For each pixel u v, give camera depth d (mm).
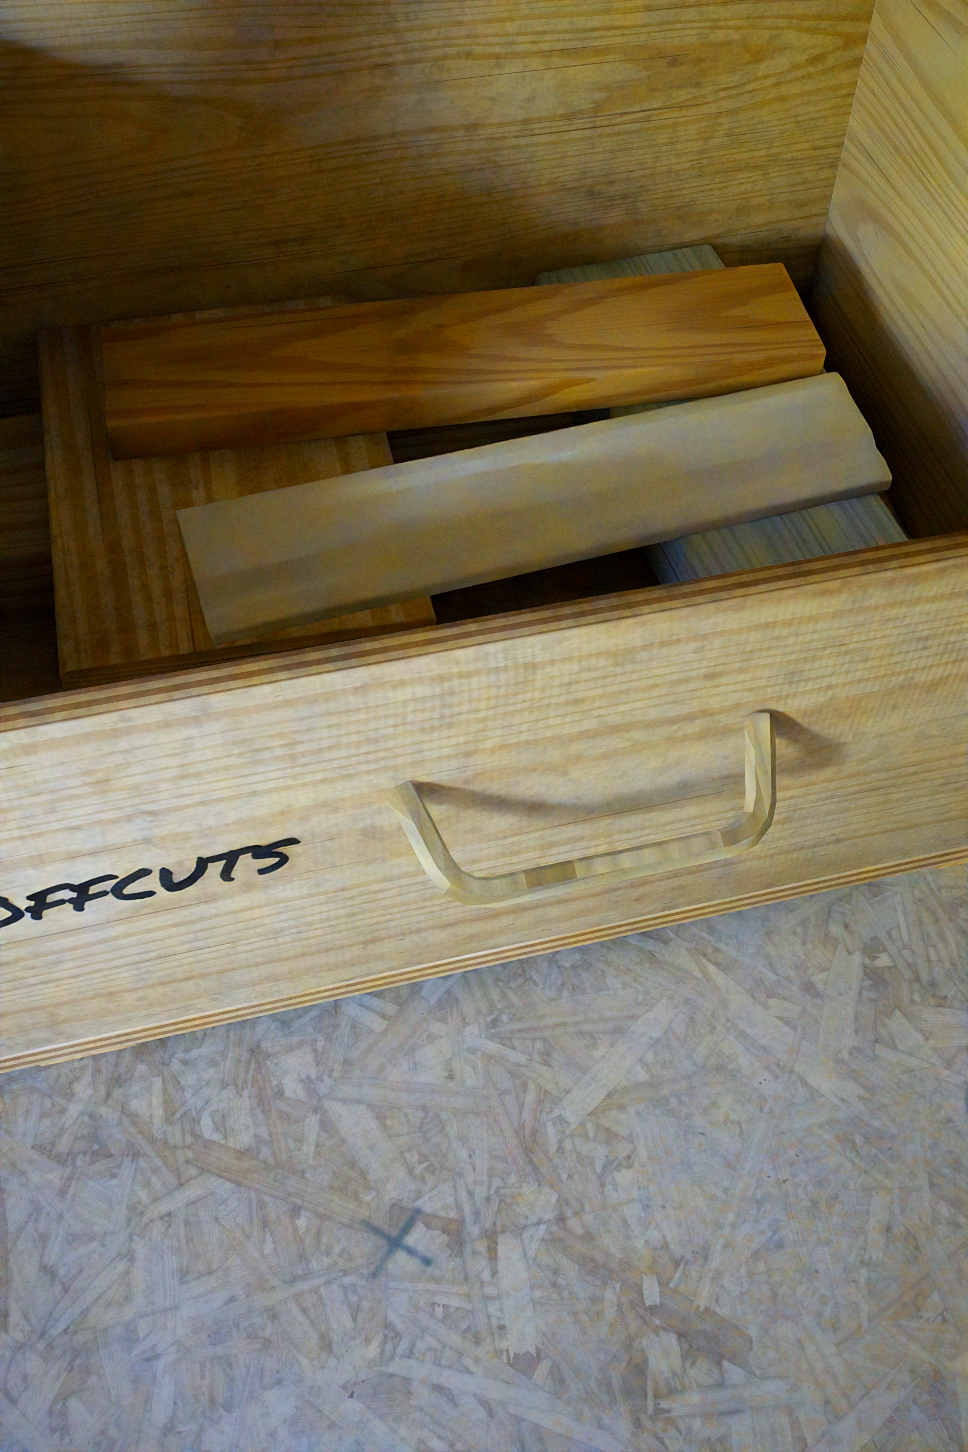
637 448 615
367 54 618
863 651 487
